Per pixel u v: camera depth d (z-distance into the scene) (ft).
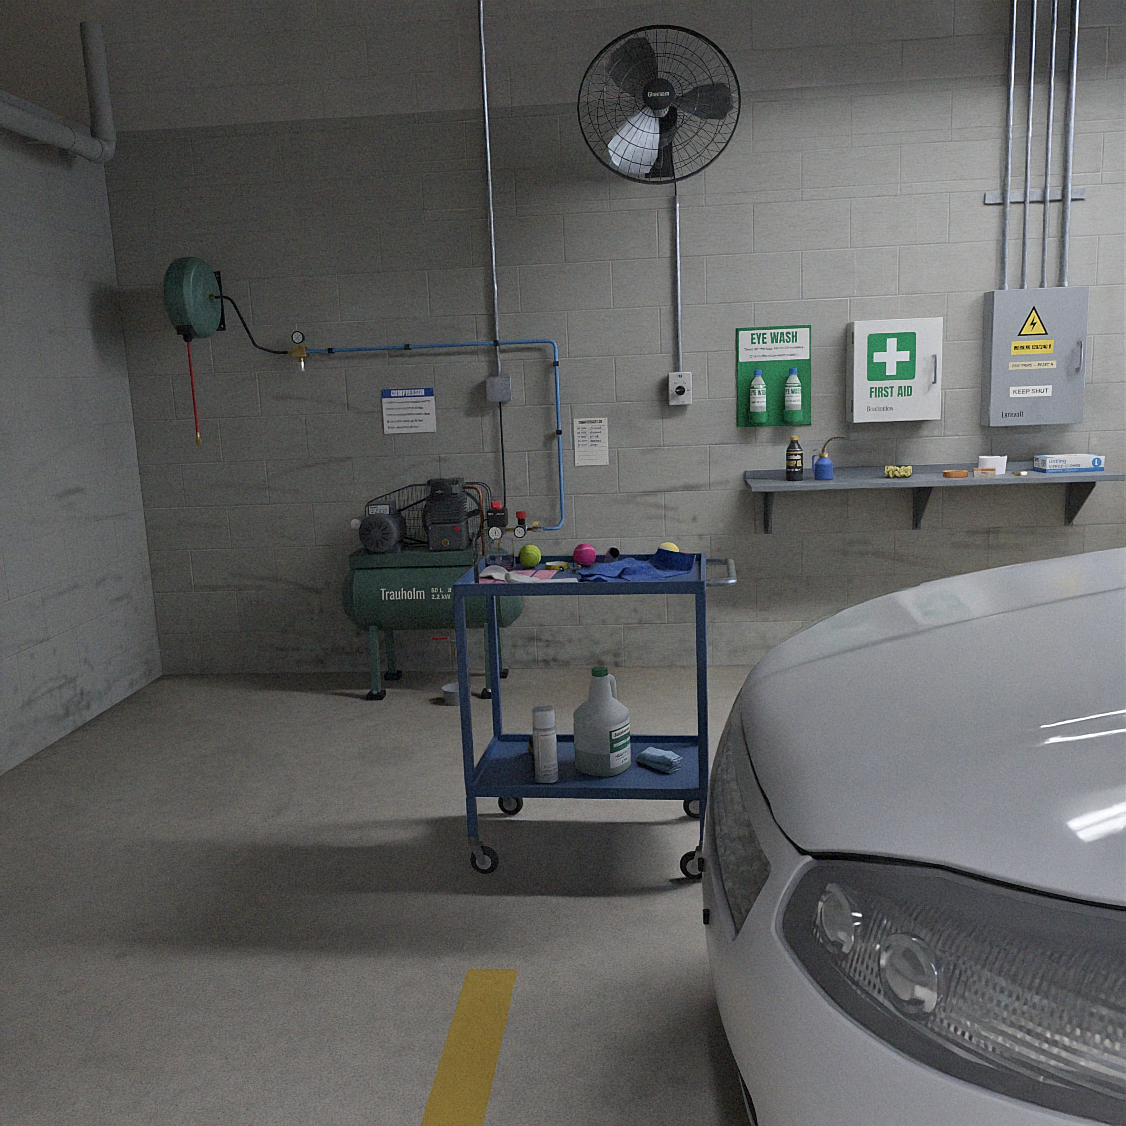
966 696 5.045
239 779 12.010
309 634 16.243
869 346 14.234
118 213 15.296
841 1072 3.720
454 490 14.513
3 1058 7.117
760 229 14.599
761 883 4.651
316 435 15.658
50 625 13.548
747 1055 4.424
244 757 12.717
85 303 14.586
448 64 14.541
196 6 14.679
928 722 4.870
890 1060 3.538
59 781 12.183
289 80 14.757
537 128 14.599
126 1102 6.624
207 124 14.961
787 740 5.201
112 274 15.340
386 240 15.050
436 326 15.216
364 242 15.081
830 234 14.535
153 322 15.548
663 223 14.689
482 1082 6.672
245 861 9.925
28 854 10.274
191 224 15.240
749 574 15.499
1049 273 14.390
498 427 15.408
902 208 14.394
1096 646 5.272
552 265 14.921
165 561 16.219
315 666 16.331
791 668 6.274
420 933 8.501
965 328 14.612
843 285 14.642
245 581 16.171
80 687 14.215
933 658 5.694
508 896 9.045
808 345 14.798
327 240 15.119
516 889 9.163
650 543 15.538
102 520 14.890
